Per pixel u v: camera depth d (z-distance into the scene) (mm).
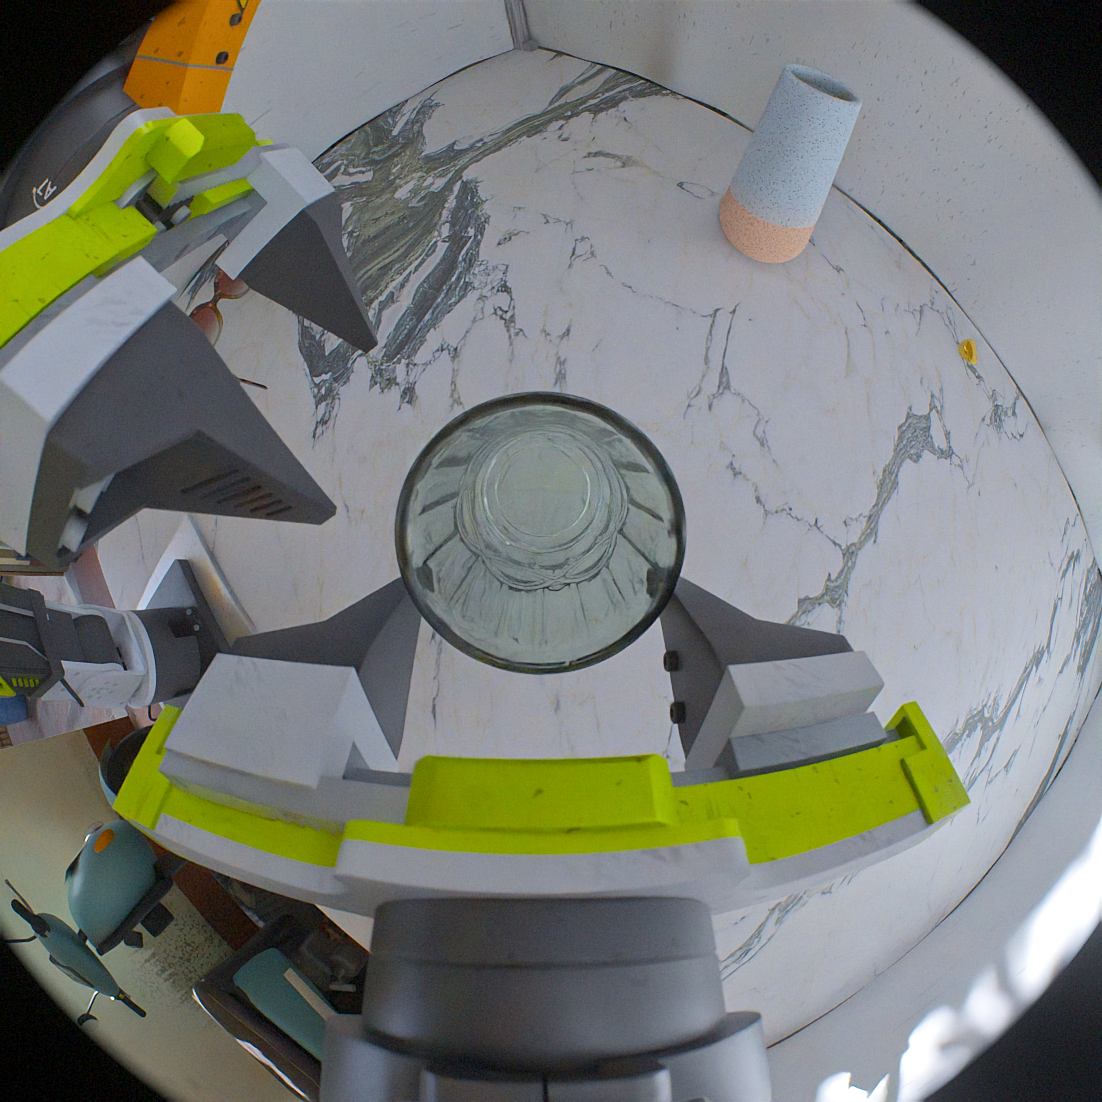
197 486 66
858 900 280
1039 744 255
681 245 327
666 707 315
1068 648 255
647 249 331
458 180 355
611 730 319
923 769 62
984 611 281
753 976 286
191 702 68
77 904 336
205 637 334
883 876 278
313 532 351
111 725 1200
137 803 52
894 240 302
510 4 265
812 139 161
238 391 65
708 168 327
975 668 280
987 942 162
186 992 576
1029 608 271
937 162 174
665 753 313
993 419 284
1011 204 134
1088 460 213
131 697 270
